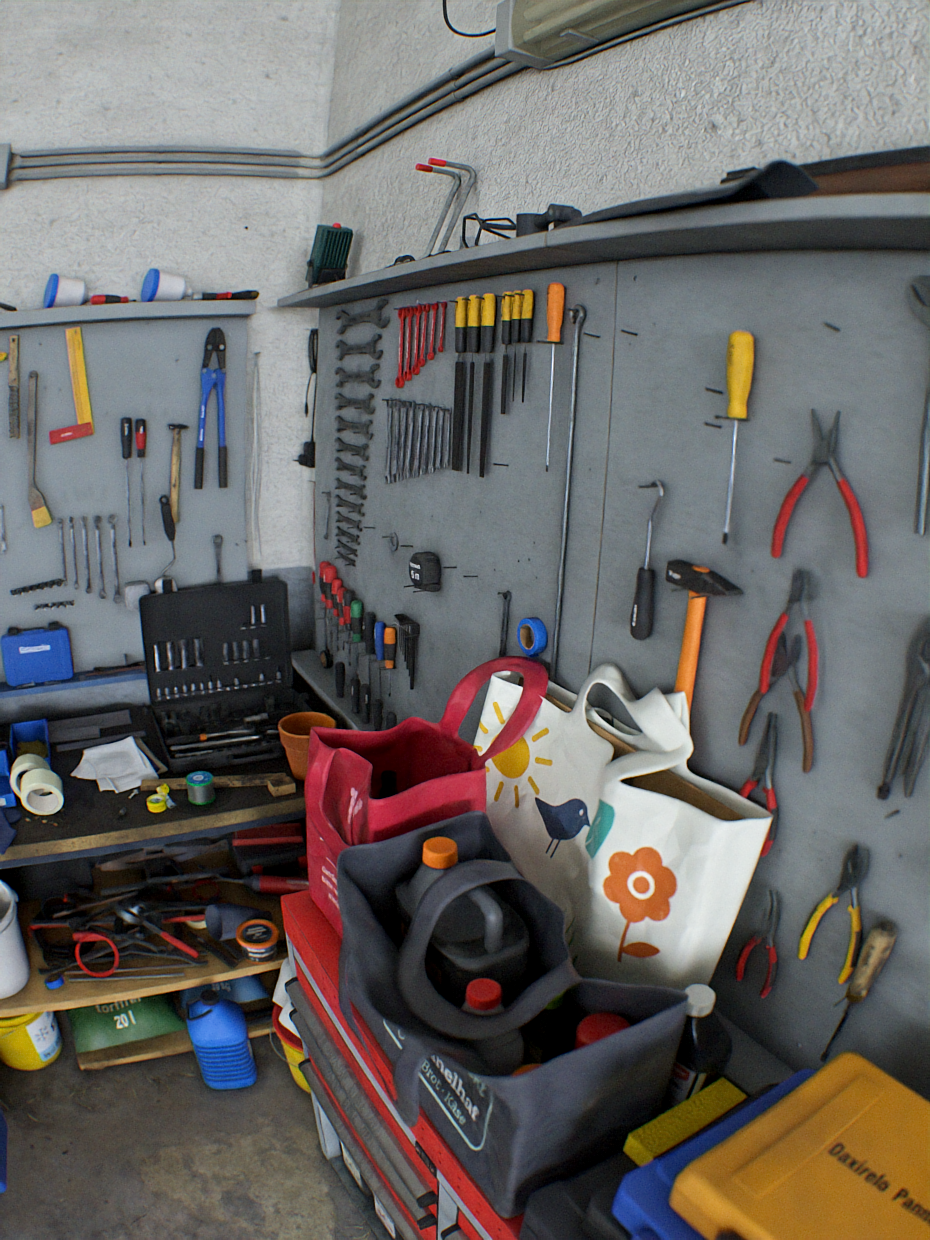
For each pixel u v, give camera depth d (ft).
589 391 3.539
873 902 2.411
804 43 2.150
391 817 3.409
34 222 5.349
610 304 3.313
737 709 2.979
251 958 6.176
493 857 3.506
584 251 3.077
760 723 2.876
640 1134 2.290
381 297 5.372
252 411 6.953
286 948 6.420
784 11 2.164
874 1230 1.309
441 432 4.781
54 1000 5.278
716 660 3.057
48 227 5.433
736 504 2.866
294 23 5.791
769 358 2.606
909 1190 1.414
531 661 4.100
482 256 3.452
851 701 2.485
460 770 4.117
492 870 3.074
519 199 3.954
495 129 4.027
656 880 2.895
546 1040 2.773
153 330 6.161
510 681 4.156
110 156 5.478
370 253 5.724
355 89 5.689
